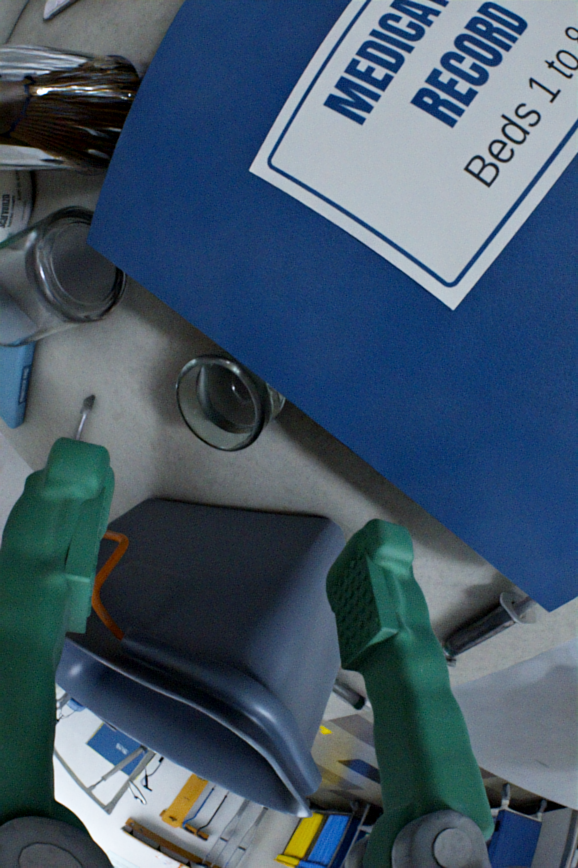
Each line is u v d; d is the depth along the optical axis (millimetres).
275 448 231
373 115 106
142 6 135
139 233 162
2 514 764
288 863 2793
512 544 153
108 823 2482
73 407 300
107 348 254
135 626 163
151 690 230
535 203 99
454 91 92
